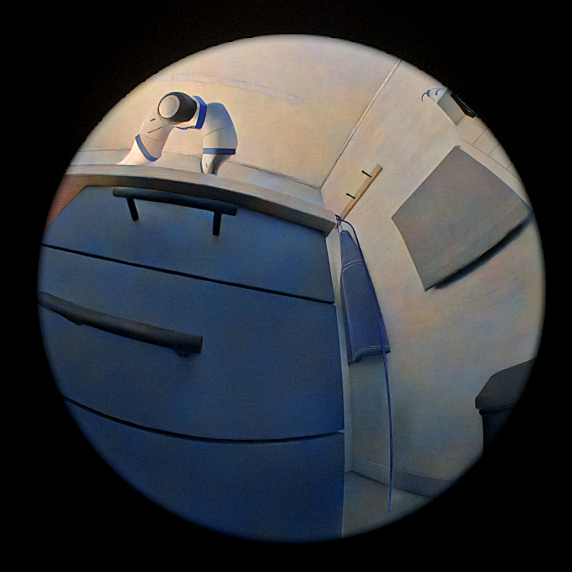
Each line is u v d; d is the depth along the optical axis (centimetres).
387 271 81.4
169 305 13.8
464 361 38.6
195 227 18.7
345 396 84.7
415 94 56.2
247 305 16.8
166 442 8.5
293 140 142.5
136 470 6.2
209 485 7.9
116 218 14.9
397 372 63.3
